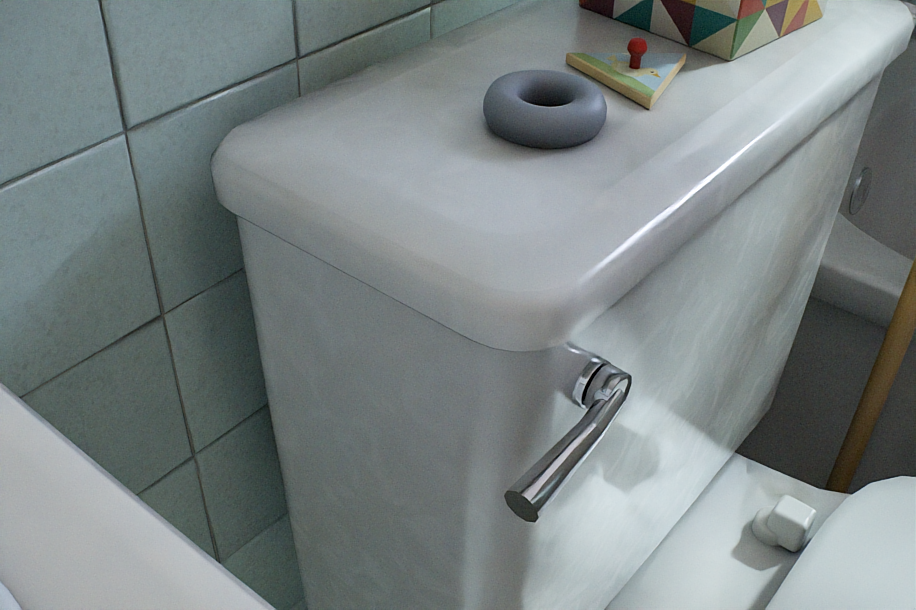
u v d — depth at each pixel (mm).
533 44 547
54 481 212
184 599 189
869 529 698
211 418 579
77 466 216
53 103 406
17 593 188
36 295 441
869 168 1344
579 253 387
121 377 506
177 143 470
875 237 1522
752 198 527
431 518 492
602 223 404
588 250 389
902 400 1070
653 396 541
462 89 498
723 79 519
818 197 651
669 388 560
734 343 639
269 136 455
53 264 441
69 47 400
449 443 445
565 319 374
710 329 575
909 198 1526
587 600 630
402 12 560
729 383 678
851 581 659
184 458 575
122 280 479
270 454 643
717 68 530
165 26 435
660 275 461
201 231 508
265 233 456
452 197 414
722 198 457
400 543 528
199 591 191
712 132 471
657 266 452
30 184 414
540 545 498
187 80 458
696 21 540
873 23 601
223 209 514
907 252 1578
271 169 433
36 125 404
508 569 493
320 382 494
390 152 443
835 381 1116
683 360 558
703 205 440
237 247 535
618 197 419
